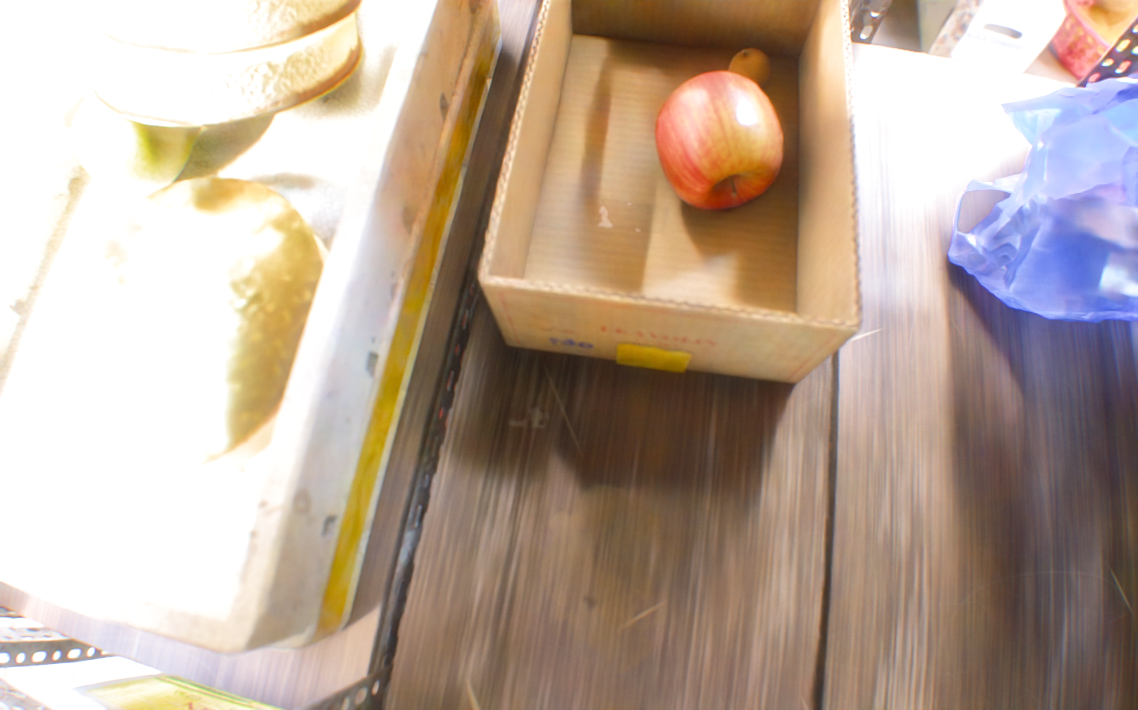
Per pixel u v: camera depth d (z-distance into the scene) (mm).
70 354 318
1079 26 978
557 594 375
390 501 396
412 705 353
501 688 356
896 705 381
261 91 337
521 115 368
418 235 397
